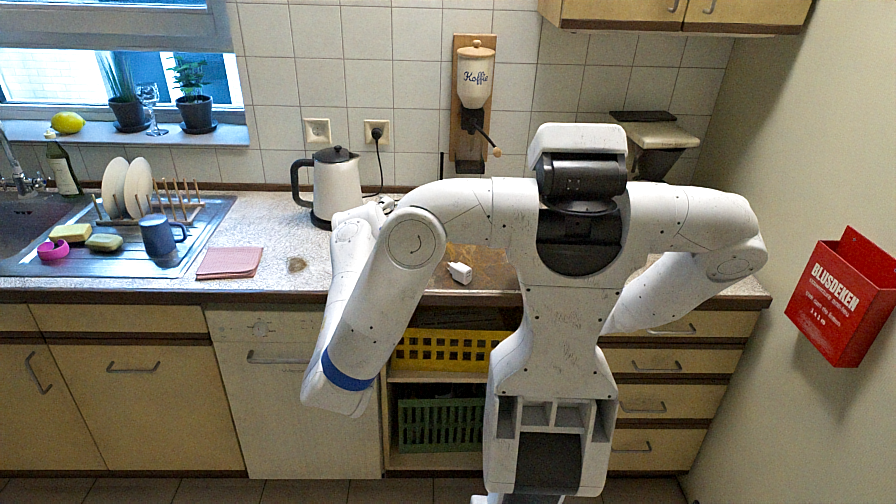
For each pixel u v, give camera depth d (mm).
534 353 802
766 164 1451
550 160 716
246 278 1390
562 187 710
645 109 1716
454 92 1648
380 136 1715
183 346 1458
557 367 812
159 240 1457
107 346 1453
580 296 758
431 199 719
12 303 1368
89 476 1863
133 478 1874
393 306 720
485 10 1549
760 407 1463
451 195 717
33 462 1710
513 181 730
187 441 1670
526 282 751
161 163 1783
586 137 723
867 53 1123
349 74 1639
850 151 1165
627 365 1529
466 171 1687
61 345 1448
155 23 1715
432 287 1378
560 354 802
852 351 1111
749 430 1510
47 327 1413
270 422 1617
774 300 1410
